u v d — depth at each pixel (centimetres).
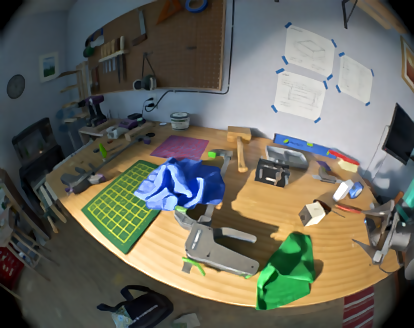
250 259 21.4
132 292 61.5
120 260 81.0
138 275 74.3
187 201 36.8
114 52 63.2
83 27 54.8
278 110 64.1
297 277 17.4
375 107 35.2
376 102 33.4
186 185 36.0
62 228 85.0
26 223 55.2
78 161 48.5
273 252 24.6
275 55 49.5
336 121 53.5
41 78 58.3
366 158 52.4
